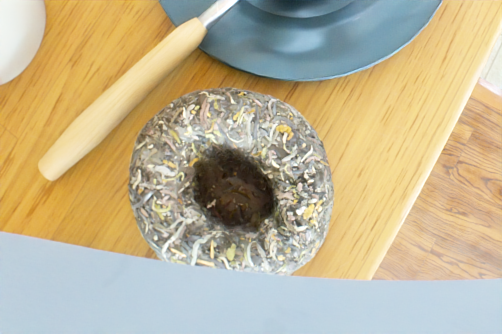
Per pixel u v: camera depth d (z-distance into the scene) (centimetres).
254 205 21.9
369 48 25.1
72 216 21.5
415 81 26.4
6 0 20.0
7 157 21.9
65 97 23.5
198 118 20.1
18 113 22.7
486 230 112.2
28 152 22.2
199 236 18.7
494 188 115.9
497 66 126.5
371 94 25.9
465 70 27.0
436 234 110.6
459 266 108.6
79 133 20.7
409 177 24.7
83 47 24.5
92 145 21.1
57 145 20.6
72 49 24.4
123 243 21.5
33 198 21.4
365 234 23.4
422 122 25.7
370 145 25.0
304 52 24.7
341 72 24.4
